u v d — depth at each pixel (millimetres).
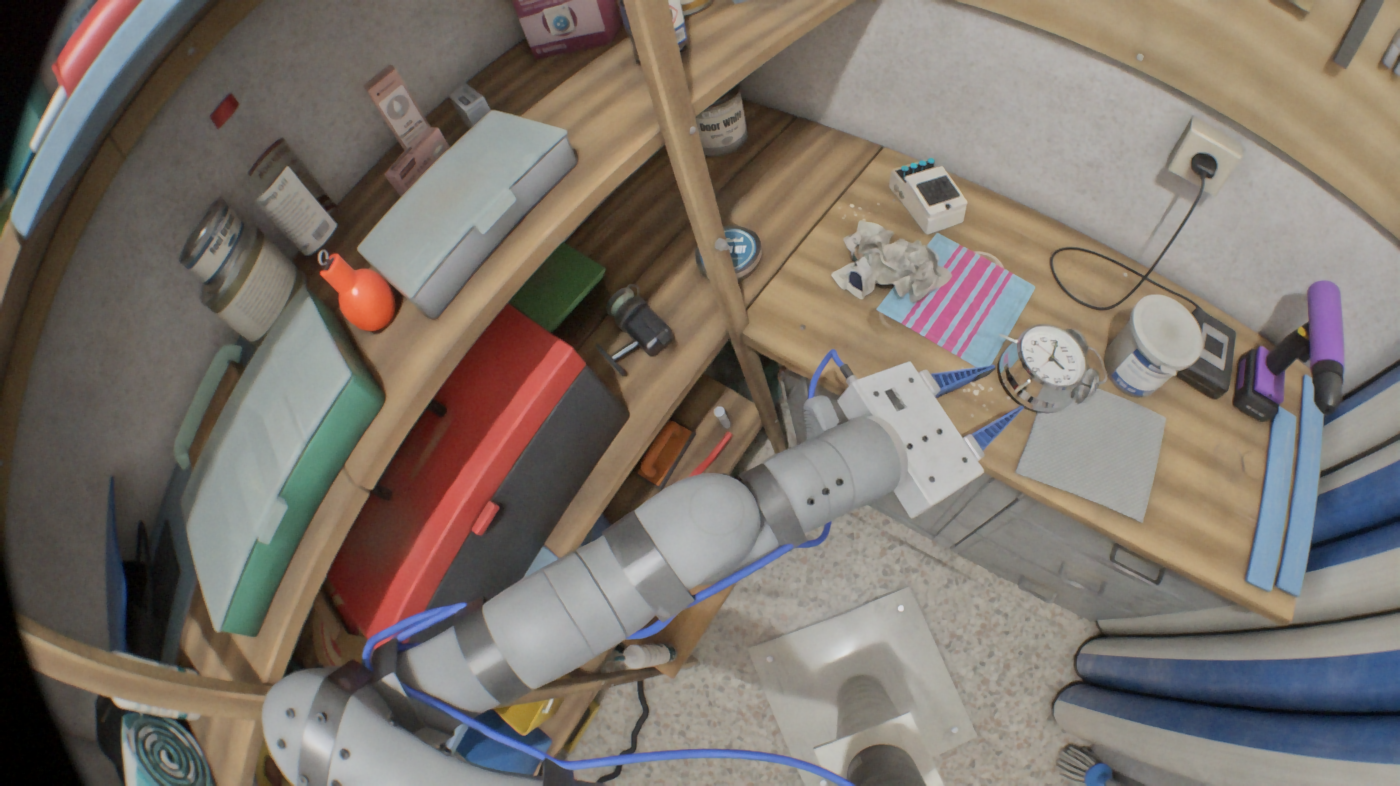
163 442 235
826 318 759
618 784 1105
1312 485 627
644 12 313
